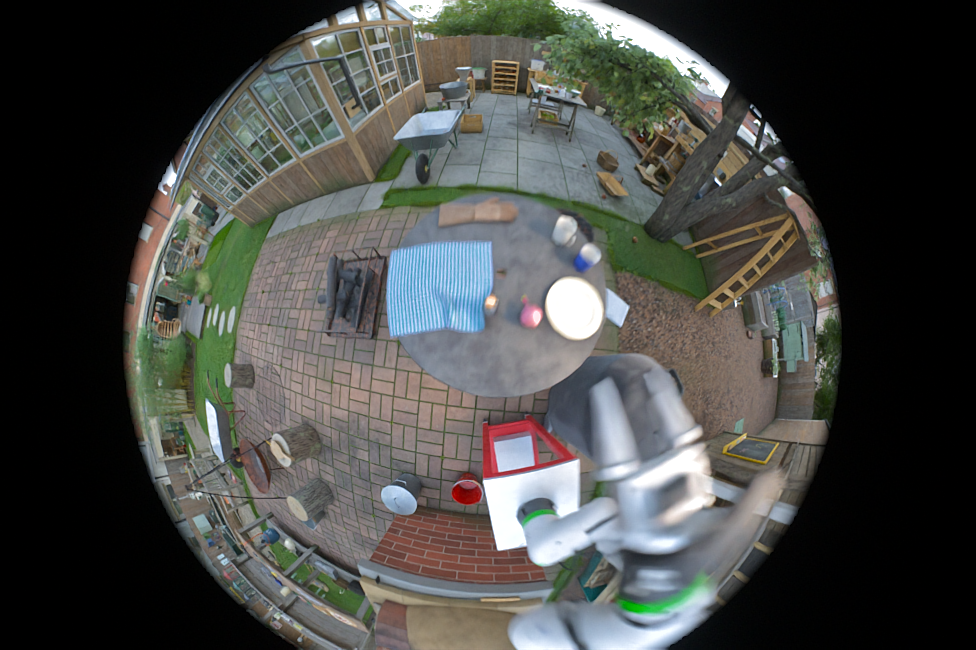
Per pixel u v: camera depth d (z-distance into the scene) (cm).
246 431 137.6
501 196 78.9
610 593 56.9
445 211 75.5
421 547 85.5
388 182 183.0
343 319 150.9
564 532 37.2
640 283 164.8
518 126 204.9
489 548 92.8
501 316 70.9
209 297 160.8
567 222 69.4
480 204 75.9
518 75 190.6
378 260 158.2
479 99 229.9
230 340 156.6
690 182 72.6
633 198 183.5
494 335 70.0
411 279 72.8
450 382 67.7
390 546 78.7
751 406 138.1
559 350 69.2
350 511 131.3
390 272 73.3
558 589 111.6
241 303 162.2
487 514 135.2
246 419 140.2
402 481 119.4
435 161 187.5
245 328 158.5
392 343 155.7
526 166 185.7
